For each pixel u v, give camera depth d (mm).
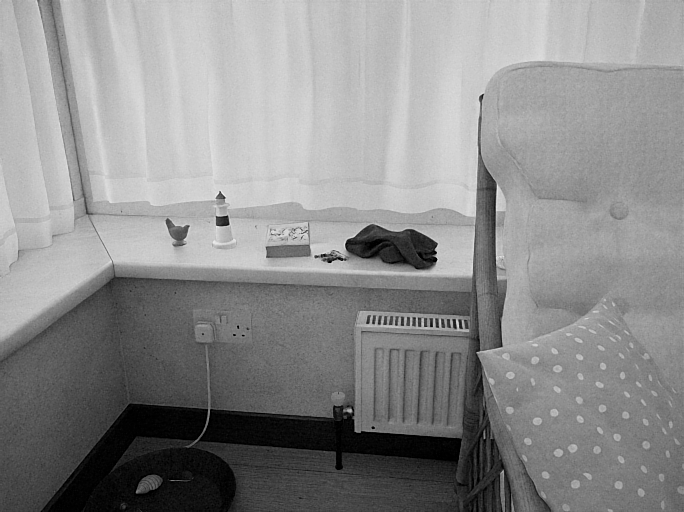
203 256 1340
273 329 1366
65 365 1213
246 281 1286
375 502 1288
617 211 783
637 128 766
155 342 1422
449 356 1214
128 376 1468
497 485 763
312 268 1263
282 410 1444
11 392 1051
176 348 1420
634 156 769
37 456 1131
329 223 1588
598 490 504
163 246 1410
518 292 783
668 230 758
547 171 784
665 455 530
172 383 1458
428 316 1256
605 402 542
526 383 534
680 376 711
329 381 1396
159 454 1380
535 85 798
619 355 580
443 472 1378
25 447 1095
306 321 1347
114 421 1425
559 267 765
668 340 733
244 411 1460
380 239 1284
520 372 539
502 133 792
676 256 740
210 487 1326
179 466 1380
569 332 596
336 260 1308
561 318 775
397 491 1319
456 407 1260
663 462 527
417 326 1213
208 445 1478
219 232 1383
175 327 1399
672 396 616
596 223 785
